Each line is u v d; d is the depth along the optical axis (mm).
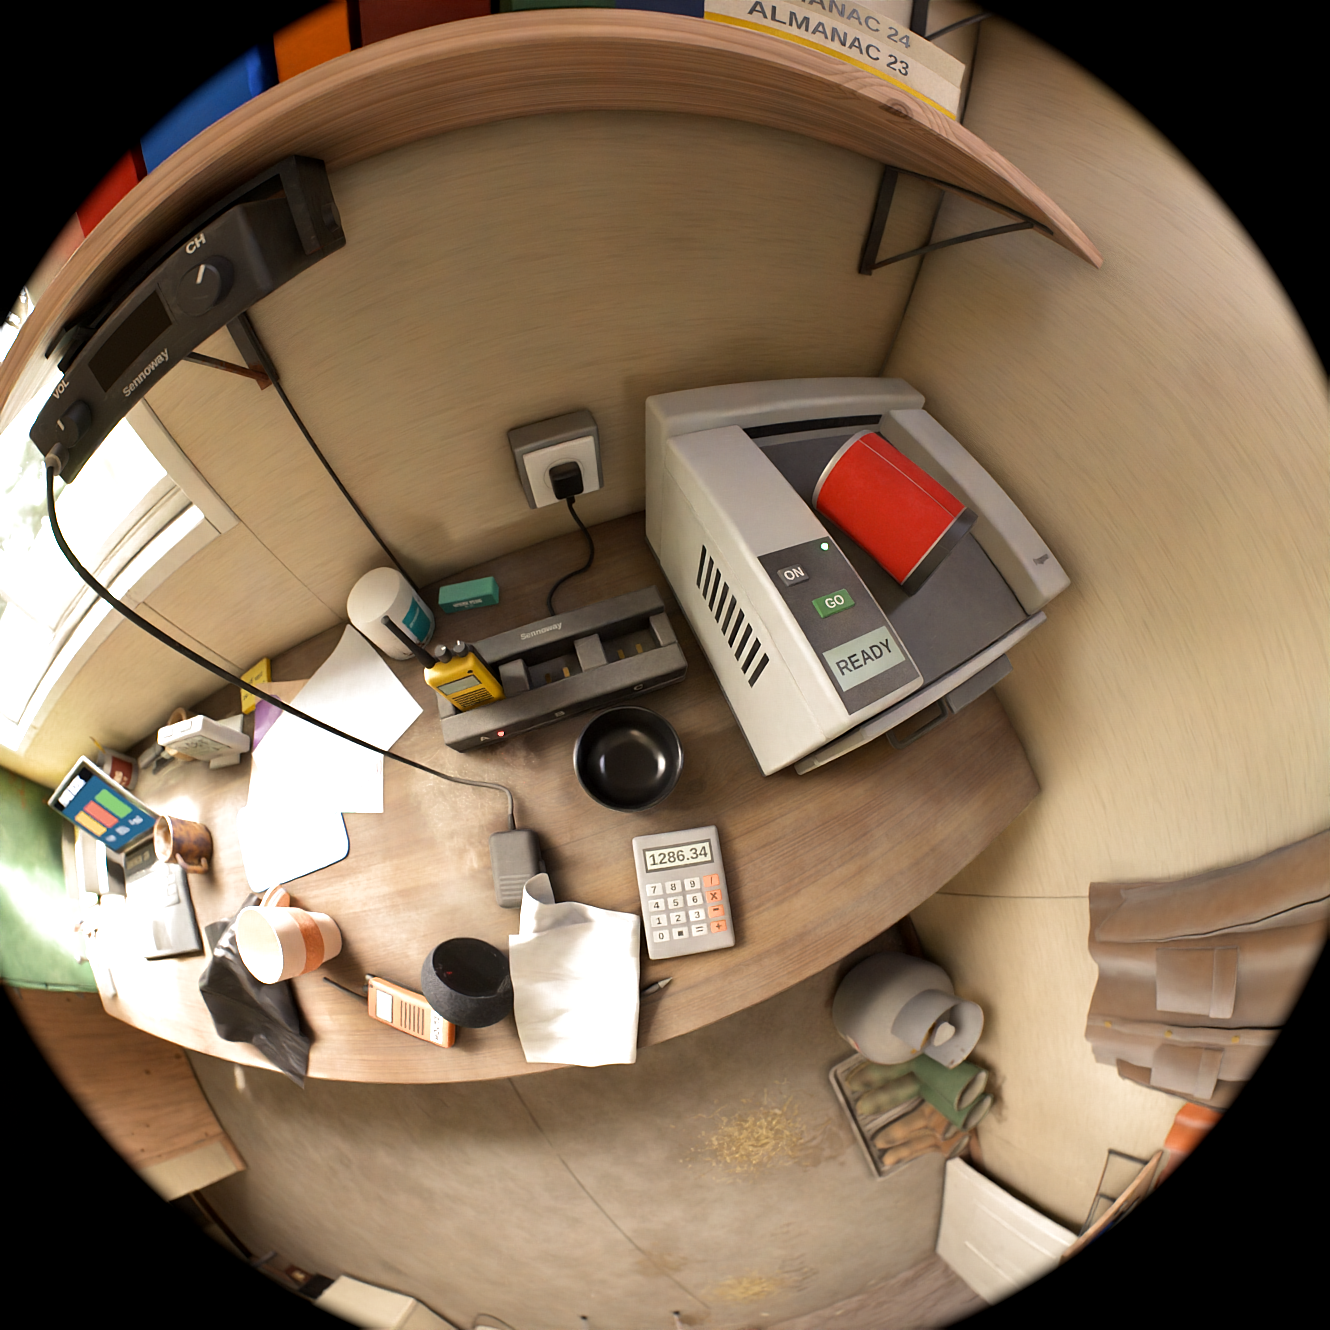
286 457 306
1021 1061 418
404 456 394
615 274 304
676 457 383
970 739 493
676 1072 815
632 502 630
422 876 415
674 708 513
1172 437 146
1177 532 182
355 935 371
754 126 161
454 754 482
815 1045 837
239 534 336
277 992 282
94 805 226
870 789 469
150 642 332
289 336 205
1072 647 379
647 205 239
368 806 445
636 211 243
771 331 419
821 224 279
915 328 413
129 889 277
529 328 329
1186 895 131
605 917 400
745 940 397
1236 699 127
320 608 515
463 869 423
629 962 369
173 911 298
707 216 261
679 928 389
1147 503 211
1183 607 196
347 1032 303
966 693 334
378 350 273
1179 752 214
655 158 191
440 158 133
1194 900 114
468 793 462
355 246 171
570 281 296
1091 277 132
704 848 428
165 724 461
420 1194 433
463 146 131
